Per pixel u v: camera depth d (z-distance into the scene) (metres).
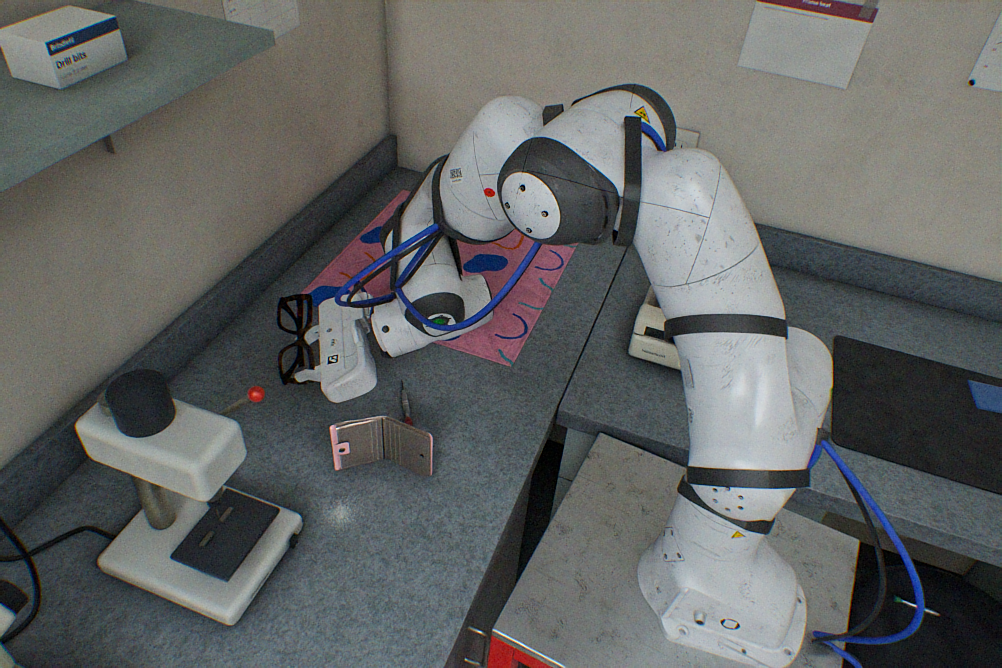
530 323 1.356
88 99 0.687
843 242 1.502
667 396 1.238
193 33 0.833
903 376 1.318
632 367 1.287
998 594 1.743
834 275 1.531
